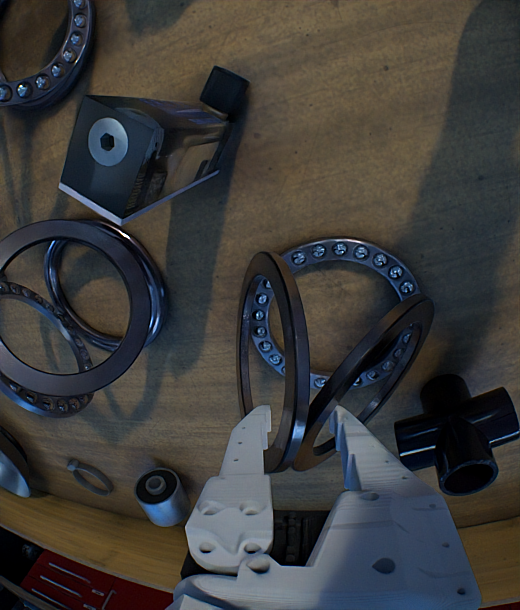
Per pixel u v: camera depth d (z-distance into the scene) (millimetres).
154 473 297
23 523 369
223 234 204
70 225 206
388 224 175
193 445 275
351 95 161
